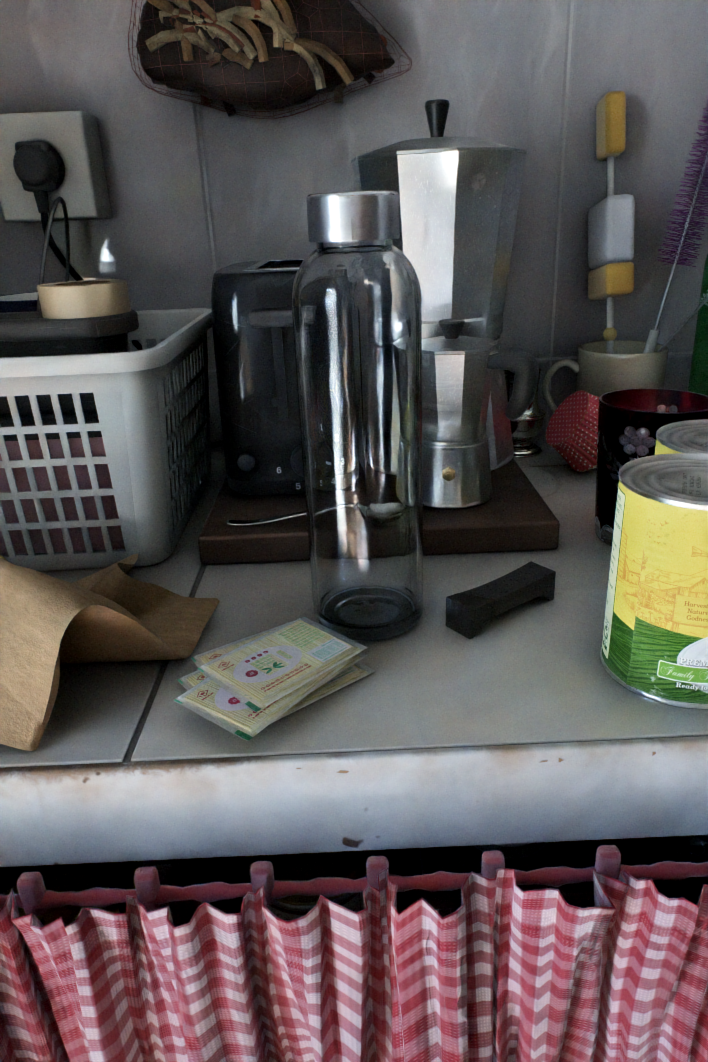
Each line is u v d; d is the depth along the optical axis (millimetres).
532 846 529
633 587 348
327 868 489
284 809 338
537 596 441
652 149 683
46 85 653
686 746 329
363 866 494
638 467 368
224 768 328
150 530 506
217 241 705
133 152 675
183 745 339
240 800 336
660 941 319
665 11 641
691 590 328
